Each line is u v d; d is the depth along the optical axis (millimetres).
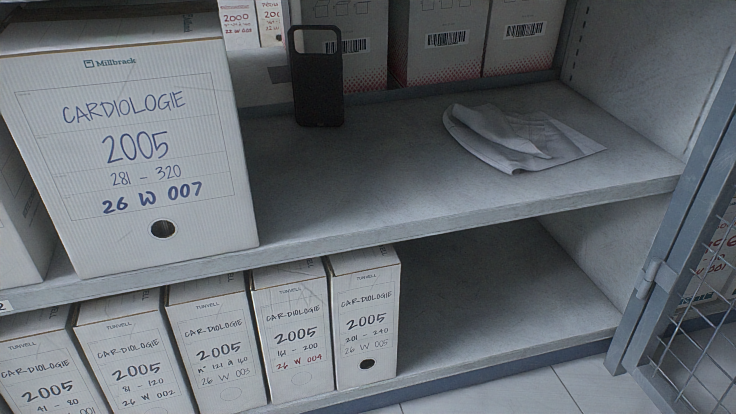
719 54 694
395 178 747
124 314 635
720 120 669
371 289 720
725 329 1061
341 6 855
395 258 710
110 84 473
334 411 887
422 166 773
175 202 559
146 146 514
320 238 640
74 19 515
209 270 622
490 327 938
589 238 1021
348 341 771
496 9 926
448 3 896
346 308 729
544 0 941
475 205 692
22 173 575
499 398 935
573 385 956
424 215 675
